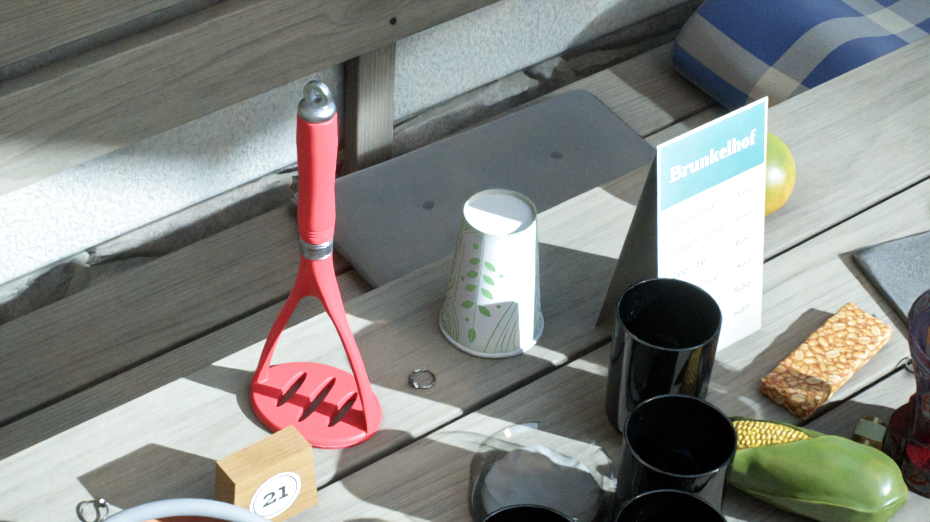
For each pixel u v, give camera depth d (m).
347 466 1.370
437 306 1.496
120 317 1.890
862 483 1.306
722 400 1.434
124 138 1.853
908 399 1.444
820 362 1.448
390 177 2.017
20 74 1.798
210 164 2.022
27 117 1.764
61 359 1.843
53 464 1.356
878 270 1.541
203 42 1.846
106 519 1.208
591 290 1.518
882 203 1.616
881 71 1.758
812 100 1.719
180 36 1.823
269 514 1.312
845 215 1.605
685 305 1.376
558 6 2.224
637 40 2.342
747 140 1.389
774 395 1.429
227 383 1.423
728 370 1.458
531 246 1.413
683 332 1.391
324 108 1.223
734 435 1.256
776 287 1.531
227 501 1.290
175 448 1.373
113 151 1.857
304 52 1.937
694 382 1.341
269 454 1.291
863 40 2.122
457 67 2.176
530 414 1.415
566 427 1.407
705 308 1.363
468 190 2.005
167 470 1.357
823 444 1.319
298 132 1.236
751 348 1.477
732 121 1.371
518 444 1.392
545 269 1.534
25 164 1.794
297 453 1.293
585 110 2.121
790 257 1.559
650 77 2.228
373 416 1.381
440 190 2.007
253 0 1.865
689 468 1.318
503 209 1.422
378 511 1.338
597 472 1.375
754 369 1.460
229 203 2.064
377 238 1.946
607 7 2.280
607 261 1.544
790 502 1.324
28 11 1.695
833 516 1.316
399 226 1.958
